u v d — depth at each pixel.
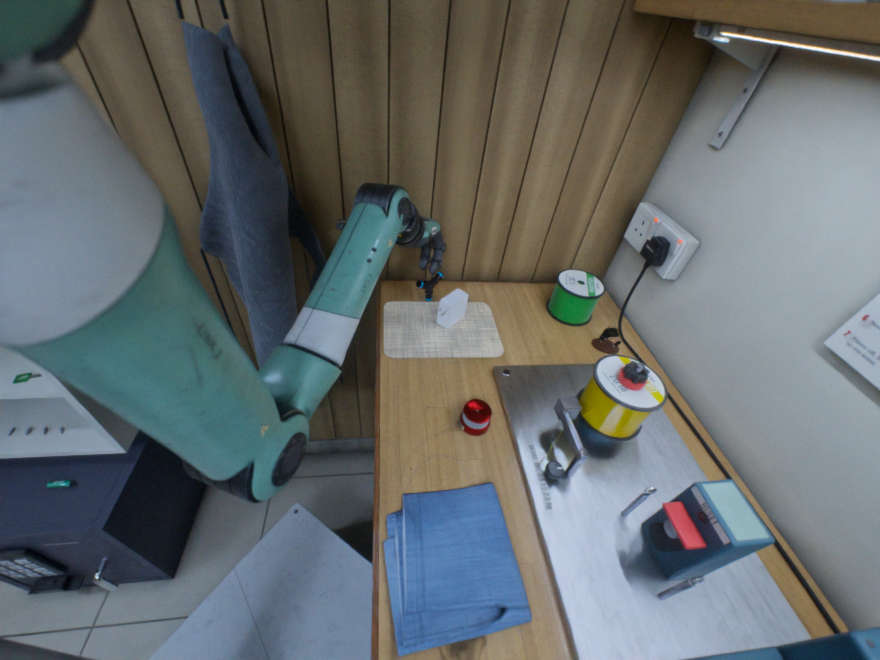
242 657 0.794
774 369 0.564
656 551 0.494
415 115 0.683
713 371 0.668
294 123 0.671
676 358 0.752
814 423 0.512
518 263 0.937
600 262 0.963
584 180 0.804
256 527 1.250
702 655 0.426
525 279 0.975
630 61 0.660
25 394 0.742
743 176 0.612
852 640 0.338
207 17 0.562
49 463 0.933
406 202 0.549
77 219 0.150
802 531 0.527
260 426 0.335
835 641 0.351
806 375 0.521
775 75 0.561
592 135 0.741
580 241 0.911
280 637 0.824
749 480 0.603
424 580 0.453
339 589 0.899
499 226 0.859
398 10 0.580
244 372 0.299
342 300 0.479
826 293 0.497
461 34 0.608
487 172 0.770
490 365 0.741
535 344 0.799
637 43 0.643
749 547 0.395
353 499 1.348
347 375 1.163
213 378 0.262
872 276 0.451
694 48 0.657
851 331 0.462
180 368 0.233
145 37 0.570
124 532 0.911
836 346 0.477
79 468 0.931
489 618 0.431
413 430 0.617
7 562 0.873
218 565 1.161
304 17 0.573
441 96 0.670
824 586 0.500
